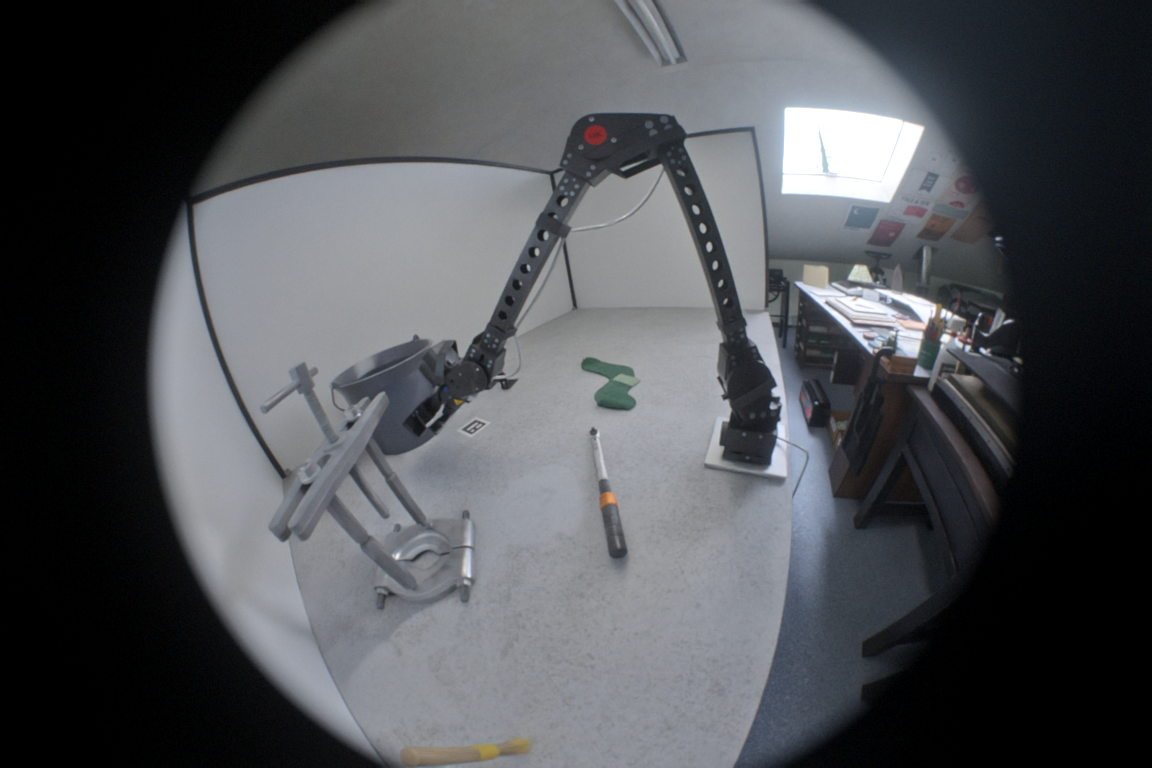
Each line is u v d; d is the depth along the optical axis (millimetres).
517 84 1153
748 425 407
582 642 228
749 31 584
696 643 203
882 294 1501
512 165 1196
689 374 764
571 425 637
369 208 705
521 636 238
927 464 477
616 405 658
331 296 665
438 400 491
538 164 2271
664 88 1274
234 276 365
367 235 728
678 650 200
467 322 1171
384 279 821
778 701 393
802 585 769
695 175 281
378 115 963
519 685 181
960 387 387
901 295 1256
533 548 358
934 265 1639
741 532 317
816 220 2121
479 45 706
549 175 1466
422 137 1463
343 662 159
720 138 950
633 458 505
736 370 362
